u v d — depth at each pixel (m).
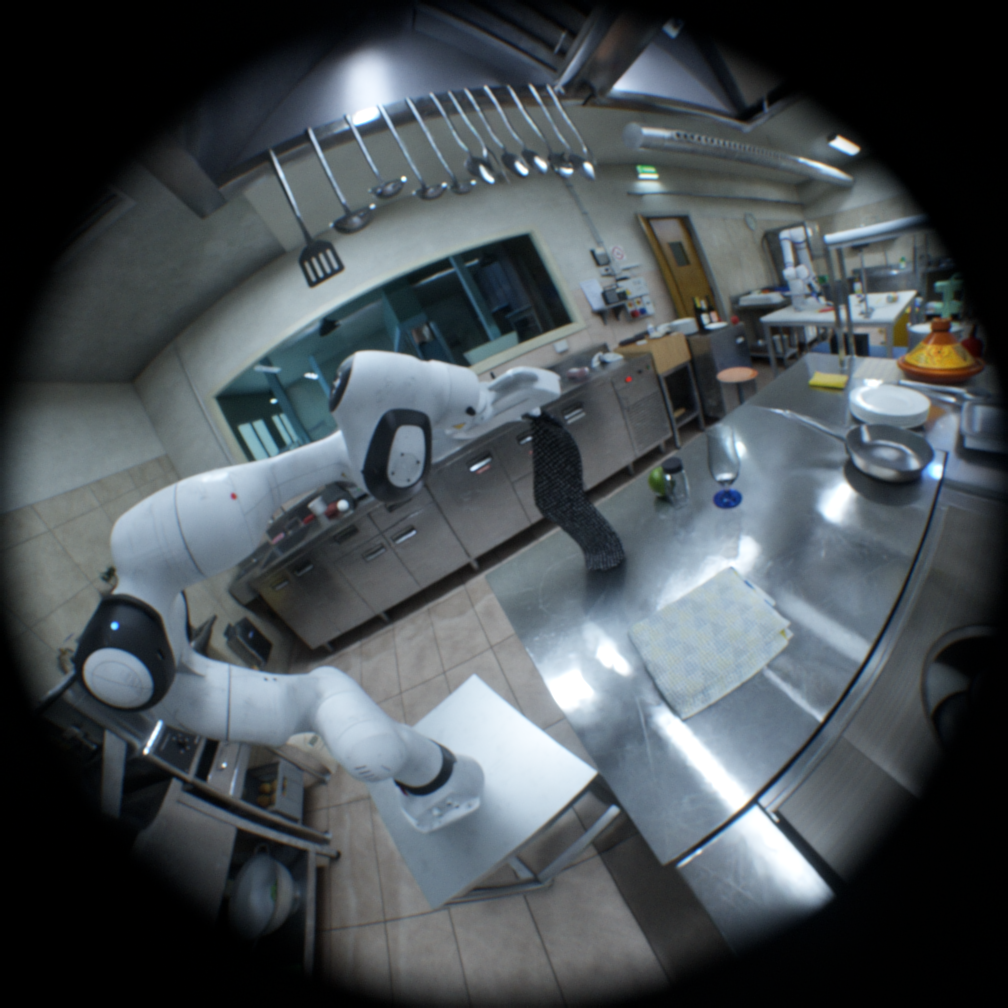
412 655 1.958
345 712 0.358
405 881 0.691
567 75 0.408
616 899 0.484
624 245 2.518
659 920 0.384
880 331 2.484
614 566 0.679
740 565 0.510
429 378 0.373
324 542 1.953
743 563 0.509
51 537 0.663
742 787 0.222
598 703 0.440
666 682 0.395
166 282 1.012
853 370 0.768
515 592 0.753
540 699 1.365
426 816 0.450
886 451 0.440
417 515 2.098
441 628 2.080
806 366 0.983
